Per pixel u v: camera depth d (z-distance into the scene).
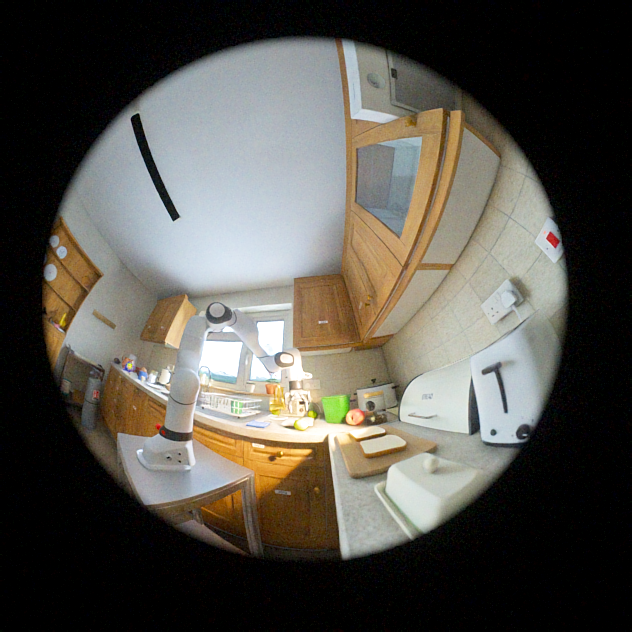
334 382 1.068
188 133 0.359
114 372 0.546
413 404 0.330
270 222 1.164
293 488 0.264
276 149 0.651
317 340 1.023
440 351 0.475
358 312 1.020
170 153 0.425
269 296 1.791
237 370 1.352
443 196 0.179
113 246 0.814
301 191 0.947
